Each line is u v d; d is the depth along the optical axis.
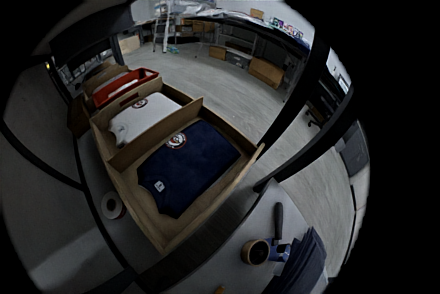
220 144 0.409
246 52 1.360
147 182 0.366
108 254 0.318
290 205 0.332
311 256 0.167
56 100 0.448
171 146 0.407
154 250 0.301
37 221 0.100
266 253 0.234
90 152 0.451
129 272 0.241
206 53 1.562
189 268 0.423
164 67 1.207
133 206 0.276
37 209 0.120
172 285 0.261
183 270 0.419
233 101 0.868
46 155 0.253
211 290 0.235
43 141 0.247
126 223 0.334
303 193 0.528
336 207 0.389
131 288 0.250
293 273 0.172
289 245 0.221
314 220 0.427
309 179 0.564
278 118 0.246
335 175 0.540
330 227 0.335
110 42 0.598
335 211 0.377
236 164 0.402
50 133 0.320
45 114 0.283
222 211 0.532
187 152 0.398
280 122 0.248
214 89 0.941
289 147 0.681
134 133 0.421
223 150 0.398
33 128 0.172
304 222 0.289
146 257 0.290
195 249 0.463
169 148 0.404
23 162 0.101
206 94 0.901
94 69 0.912
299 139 0.722
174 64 1.248
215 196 0.359
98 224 0.398
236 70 1.213
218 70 1.162
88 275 0.156
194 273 0.268
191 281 0.255
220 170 0.370
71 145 0.545
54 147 0.335
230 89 0.955
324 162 0.619
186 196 0.339
